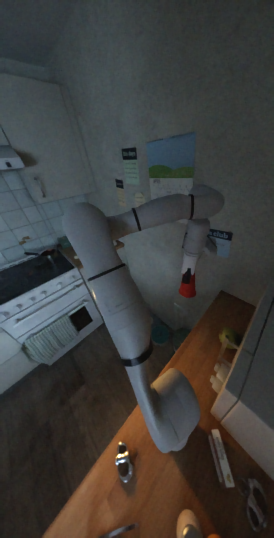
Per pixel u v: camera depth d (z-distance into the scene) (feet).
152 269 4.426
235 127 1.664
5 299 3.266
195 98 1.805
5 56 3.228
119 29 2.065
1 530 2.553
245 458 1.286
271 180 1.650
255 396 0.999
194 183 2.298
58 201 4.855
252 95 1.467
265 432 0.929
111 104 2.748
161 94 2.058
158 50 1.852
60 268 4.083
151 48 1.896
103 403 3.786
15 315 3.360
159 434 0.798
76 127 3.750
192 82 1.756
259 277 2.239
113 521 1.115
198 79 1.704
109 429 3.404
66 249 4.982
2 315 3.119
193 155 2.108
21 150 3.201
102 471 1.301
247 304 2.552
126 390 3.957
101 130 3.263
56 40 2.979
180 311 4.314
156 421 0.811
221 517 1.088
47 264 4.326
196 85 1.742
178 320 4.714
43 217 4.708
